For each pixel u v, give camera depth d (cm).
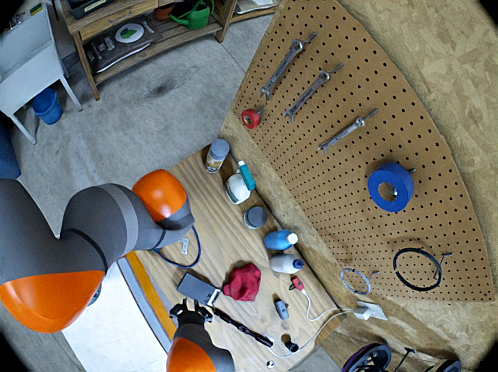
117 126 184.9
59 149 166.7
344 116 49.8
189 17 185.2
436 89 31.8
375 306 81.3
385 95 39.0
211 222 103.7
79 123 175.9
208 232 102.5
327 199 70.7
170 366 44.6
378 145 46.5
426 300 53.8
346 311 106.2
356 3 33.8
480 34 19.6
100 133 179.7
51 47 99.7
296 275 108.0
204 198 105.2
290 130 67.4
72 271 26.3
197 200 104.2
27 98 115.7
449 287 44.8
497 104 23.0
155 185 54.4
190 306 93.4
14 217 20.9
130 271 142.9
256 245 106.5
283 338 99.6
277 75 52.7
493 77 21.5
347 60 41.1
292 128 66.2
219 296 97.5
